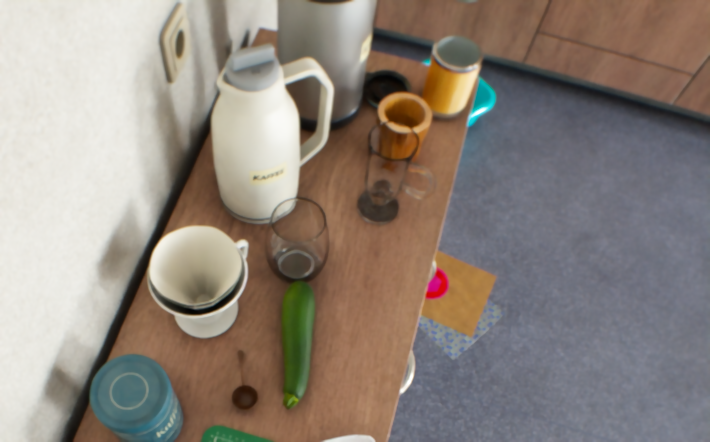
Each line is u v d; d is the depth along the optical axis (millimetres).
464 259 1927
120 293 889
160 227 964
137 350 872
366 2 781
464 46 926
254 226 935
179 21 770
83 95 625
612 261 1927
